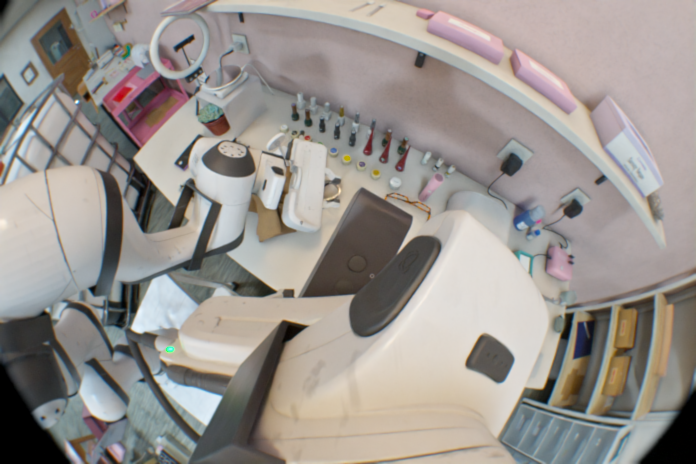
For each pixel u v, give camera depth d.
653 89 0.132
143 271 0.156
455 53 0.265
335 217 0.597
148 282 1.005
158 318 0.440
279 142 0.576
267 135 0.708
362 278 0.178
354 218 0.184
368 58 0.544
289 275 0.512
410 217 0.194
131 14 0.723
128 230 0.125
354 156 0.697
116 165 0.888
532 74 0.244
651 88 0.136
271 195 0.357
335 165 0.675
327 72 0.650
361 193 0.189
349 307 0.055
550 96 0.253
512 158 0.503
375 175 0.650
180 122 0.711
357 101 0.697
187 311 0.477
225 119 0.652
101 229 0.093
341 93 0.699
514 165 0.505
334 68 0.625
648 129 0.190
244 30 0.623
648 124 0.185
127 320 0.757
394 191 0.652
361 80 0.619
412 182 0.673
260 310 0.124
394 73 0.547
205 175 0.264
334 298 0.149
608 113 0.221
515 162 0.502
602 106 0.240
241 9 0.339
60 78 0.305
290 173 0.552
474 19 0.331
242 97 0.792
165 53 0.977
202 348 0.076
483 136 0.555
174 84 1.296
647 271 0.363
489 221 0.522
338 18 0.297
